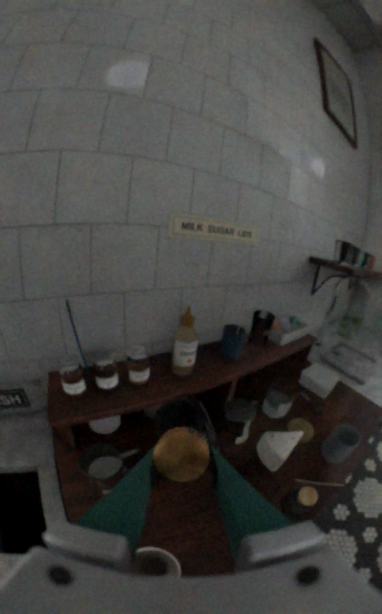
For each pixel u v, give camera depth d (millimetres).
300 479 329
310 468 353
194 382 487
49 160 291
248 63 365
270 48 355
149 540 204
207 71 340
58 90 225
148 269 488
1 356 358
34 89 196
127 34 205
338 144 711
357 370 737
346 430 379
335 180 774
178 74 318
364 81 663
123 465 279
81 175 337
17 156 251
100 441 405
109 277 447
